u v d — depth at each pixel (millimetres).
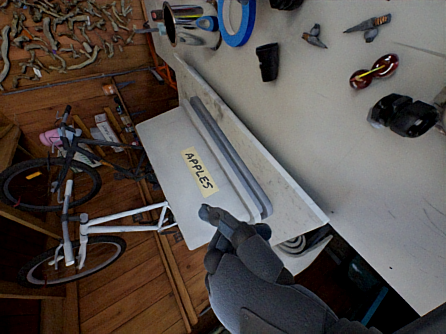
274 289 98
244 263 114
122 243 1348
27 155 2065
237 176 492
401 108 162
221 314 114
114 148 2432
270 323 90
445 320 55
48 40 1495
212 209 151
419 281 246
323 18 228
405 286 268
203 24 396
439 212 198
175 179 464
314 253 780
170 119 559
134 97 2263
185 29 383
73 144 1189
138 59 1998
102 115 2131
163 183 456
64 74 1715
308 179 371
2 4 1205
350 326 79
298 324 84
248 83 420
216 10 403
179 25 372
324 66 252
